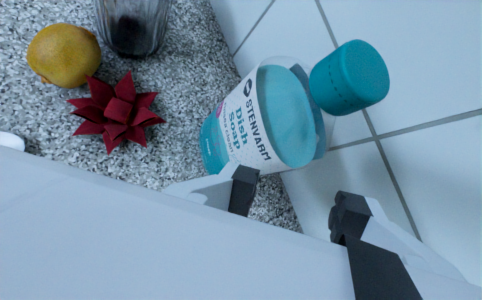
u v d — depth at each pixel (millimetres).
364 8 159
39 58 185
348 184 216
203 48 294
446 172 148
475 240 147
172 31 281
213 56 298
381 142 178
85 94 227
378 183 190
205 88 283
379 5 151
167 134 252
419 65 143
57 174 59
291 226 293
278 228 55
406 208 177
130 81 221
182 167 251
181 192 74
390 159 176
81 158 214
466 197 144
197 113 272
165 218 51
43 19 225
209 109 280
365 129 185
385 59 158
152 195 58
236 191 92
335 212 99
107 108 216
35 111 207
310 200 268
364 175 199
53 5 232
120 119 219
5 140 191
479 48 120
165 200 57
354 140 196
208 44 299
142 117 222
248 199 92
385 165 181
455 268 63
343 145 207
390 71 157
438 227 163
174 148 252
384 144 176
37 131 205
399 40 148
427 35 135
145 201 55
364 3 158
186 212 54
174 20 285
